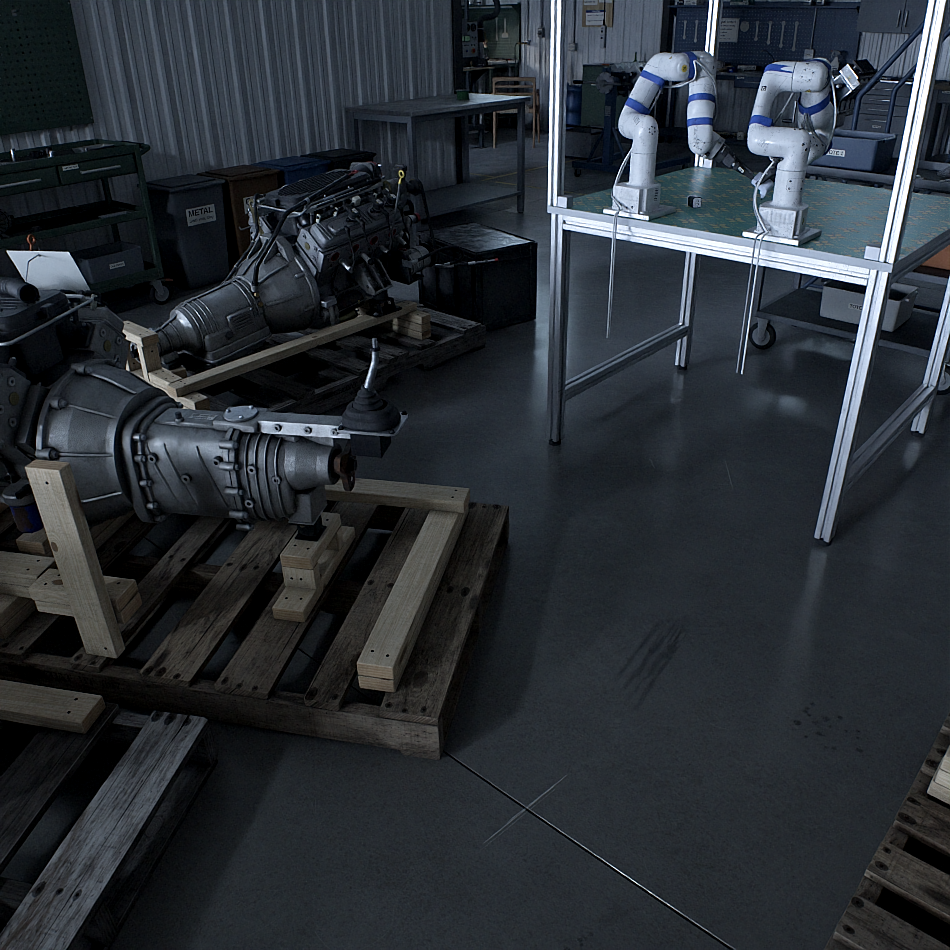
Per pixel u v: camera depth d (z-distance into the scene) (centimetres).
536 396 363.3
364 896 159.6
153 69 489.1
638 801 178.0
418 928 153.6
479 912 156.3
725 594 240.1
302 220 350.1
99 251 478.1
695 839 169.3
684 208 273.1
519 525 274.1
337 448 209.8
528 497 289.5
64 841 155.1
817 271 228.2
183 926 154.1
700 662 215.6
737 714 199.3
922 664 212.4
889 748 188.5
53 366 220.0
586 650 220.6
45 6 430.0
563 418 319.2
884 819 171.8
